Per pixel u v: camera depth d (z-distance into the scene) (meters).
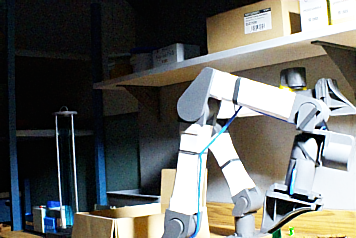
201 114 1.086
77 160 2.759
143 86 2.108
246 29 1.480
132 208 1.523
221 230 1.739
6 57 2.248
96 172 2.514
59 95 2.926
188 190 1.116
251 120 1.766
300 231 1.591
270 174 1.699
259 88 1.047
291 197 0.988
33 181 3.226
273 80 1.688
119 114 2.432
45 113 3.075
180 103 1.107
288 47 1.398
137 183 2.320
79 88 2.739
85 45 2.690
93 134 2.530
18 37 2.856
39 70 2.755
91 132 2.524
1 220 3.260
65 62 2.558
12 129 2.229
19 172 3.410
